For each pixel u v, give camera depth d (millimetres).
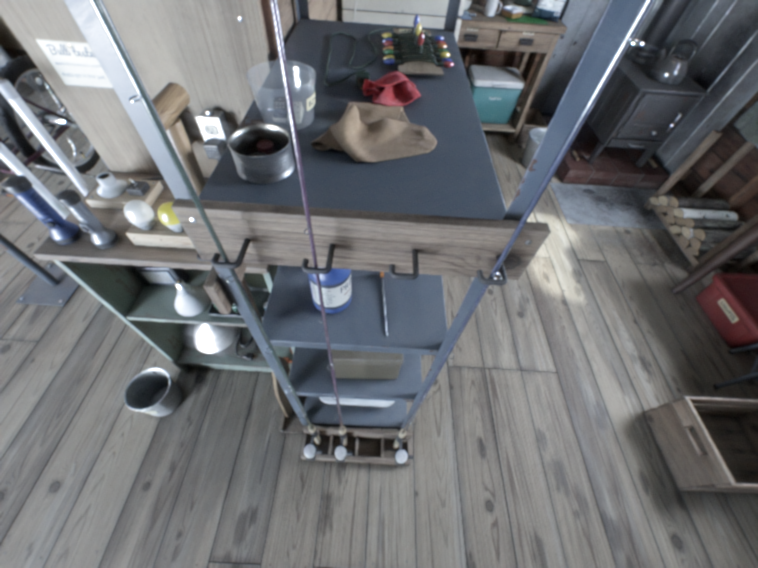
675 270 2145
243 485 1323
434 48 798
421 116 626
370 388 1064
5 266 1910
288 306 797
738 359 1774
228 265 396
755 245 2035
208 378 1574
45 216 815
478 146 572
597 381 1660
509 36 2312
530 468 1408
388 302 818
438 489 1347
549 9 2246
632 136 2376
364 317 789
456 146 568
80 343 1650
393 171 516
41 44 787
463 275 467
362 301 816
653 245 2276
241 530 1237
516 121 2862
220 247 382
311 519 1267
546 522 1297
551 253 2184
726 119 2238
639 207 2516
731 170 2302
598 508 1336
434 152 554
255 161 452
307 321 775
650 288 2043
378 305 811
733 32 2231
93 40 276
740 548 1279
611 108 2408
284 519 1263
